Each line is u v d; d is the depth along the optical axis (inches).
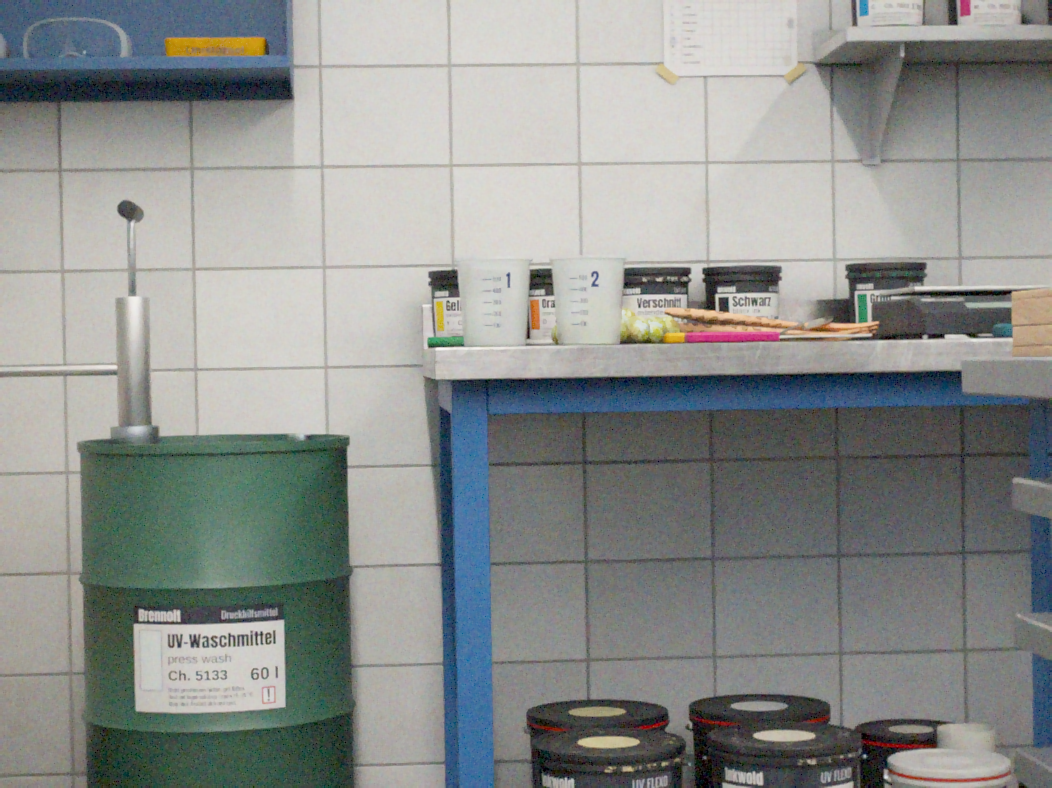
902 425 134.34
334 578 116.53
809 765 111.38
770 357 105.81
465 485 106.80
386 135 131.92
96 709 115.74
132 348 118.35
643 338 112.13
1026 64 134.46
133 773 113.69
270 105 131.42
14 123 130.43
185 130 131.11
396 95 131.91
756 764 111.77
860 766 124.64
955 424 134.56
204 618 112.47
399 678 132.54
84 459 116.46
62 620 131.12
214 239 131.34
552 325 127.29
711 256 133.36
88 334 130.93
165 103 131.00
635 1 132.78
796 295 133.76
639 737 115.44
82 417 130.99
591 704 126.68
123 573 113.71
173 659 112.62
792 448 133.90
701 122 133.18
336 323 131.91
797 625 134.11
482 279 106.28
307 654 114.97
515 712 133.05
